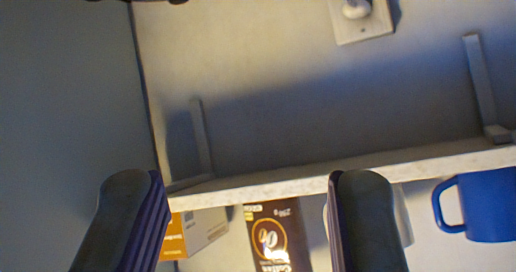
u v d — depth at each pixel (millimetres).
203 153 816
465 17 659
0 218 552
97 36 778
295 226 650
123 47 836
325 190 539
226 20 808
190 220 668
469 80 659
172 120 854
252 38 789
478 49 642
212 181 760
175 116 851
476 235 540
